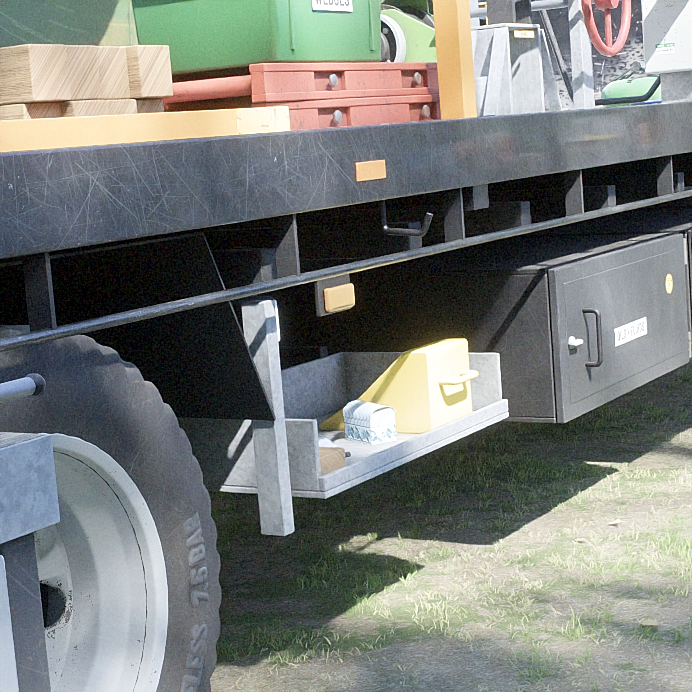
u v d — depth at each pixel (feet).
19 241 6.003
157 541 7.089
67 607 7.224
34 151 6.076
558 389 11.001
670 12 13.078
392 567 11.511
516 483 13.950
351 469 8.712
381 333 11.677
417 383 9.828
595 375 11.464
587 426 16.217
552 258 11.626
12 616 3.424
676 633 9.573
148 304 7.818
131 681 7.082
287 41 8.199
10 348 6.023
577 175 10.692
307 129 8.372
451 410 10.033
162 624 7.132
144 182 6.642
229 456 8.784
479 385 10.451
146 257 7.631
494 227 10.410
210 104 8.989
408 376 9.854
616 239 12.880
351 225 9.224
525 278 10.991
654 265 12.476
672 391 17.824
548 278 10.911
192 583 7.231
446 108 9.406
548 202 11.817
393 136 8.433
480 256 12.285
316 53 8.452
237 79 8.217
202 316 7.693
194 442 8.899
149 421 6.952
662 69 13.190
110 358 6.783
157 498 7.057
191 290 7.623
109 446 6.793
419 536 12.429
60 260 7.924
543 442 15.573
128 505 6.977
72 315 8.126
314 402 10.671
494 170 9.472
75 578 7.199
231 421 8.738
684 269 13.085
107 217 6.439
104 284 7.879
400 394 9.906
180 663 7.185
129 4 13.262
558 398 11.012
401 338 11.594
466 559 11.677
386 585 11.020
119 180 6.503
